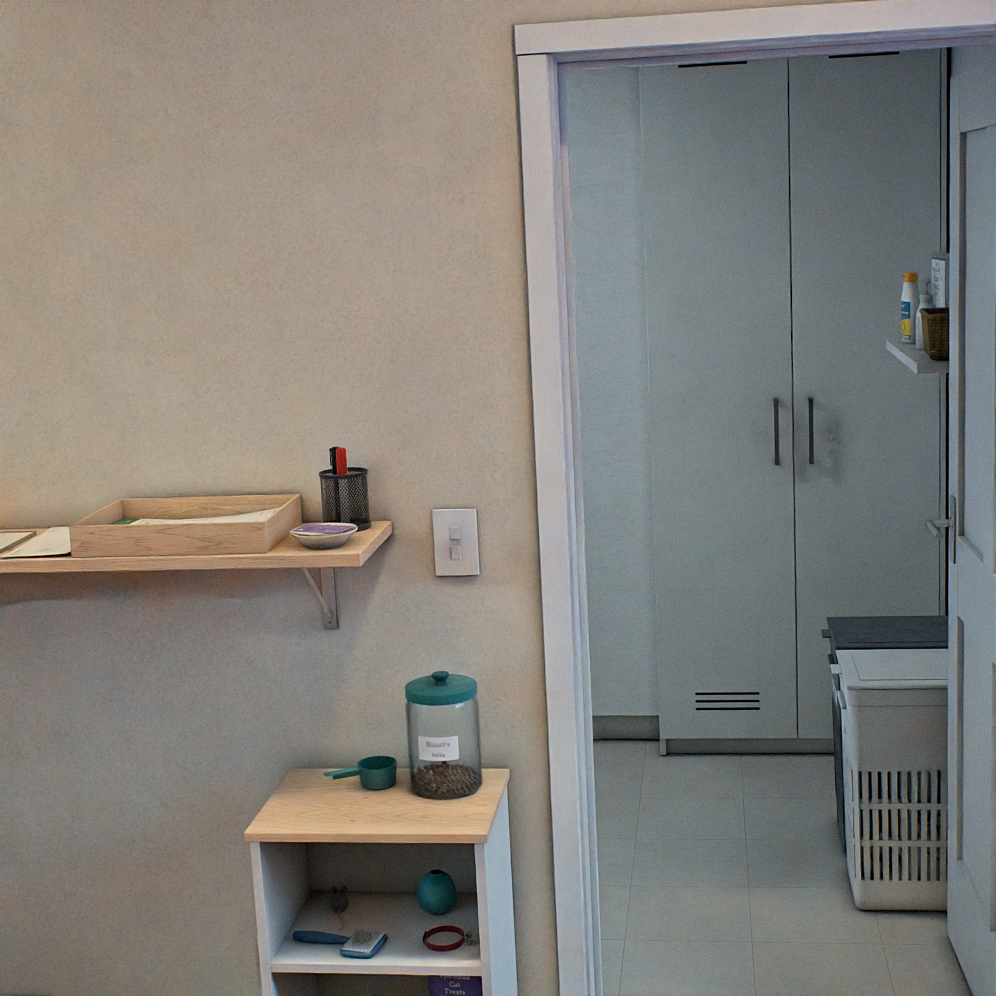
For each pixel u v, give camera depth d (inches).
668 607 192.48
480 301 101.58
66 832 112.71
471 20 98.34
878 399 184.43
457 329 102.12
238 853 111.21
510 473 103.44
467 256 101.14
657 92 181.24
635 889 159.05
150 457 106.56
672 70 180.56
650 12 96.83
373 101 100.09
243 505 105.65
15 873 113.88
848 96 178.54
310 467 105.19
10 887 114.15
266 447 105.33
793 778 187.11
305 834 96.94
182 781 110.75
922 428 184.38
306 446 104.95
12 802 112.83
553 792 106.63
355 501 104.33
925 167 178.87
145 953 113.69
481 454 103.46
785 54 99.16
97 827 112.31
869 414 184.89
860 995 135.87
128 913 113.26
